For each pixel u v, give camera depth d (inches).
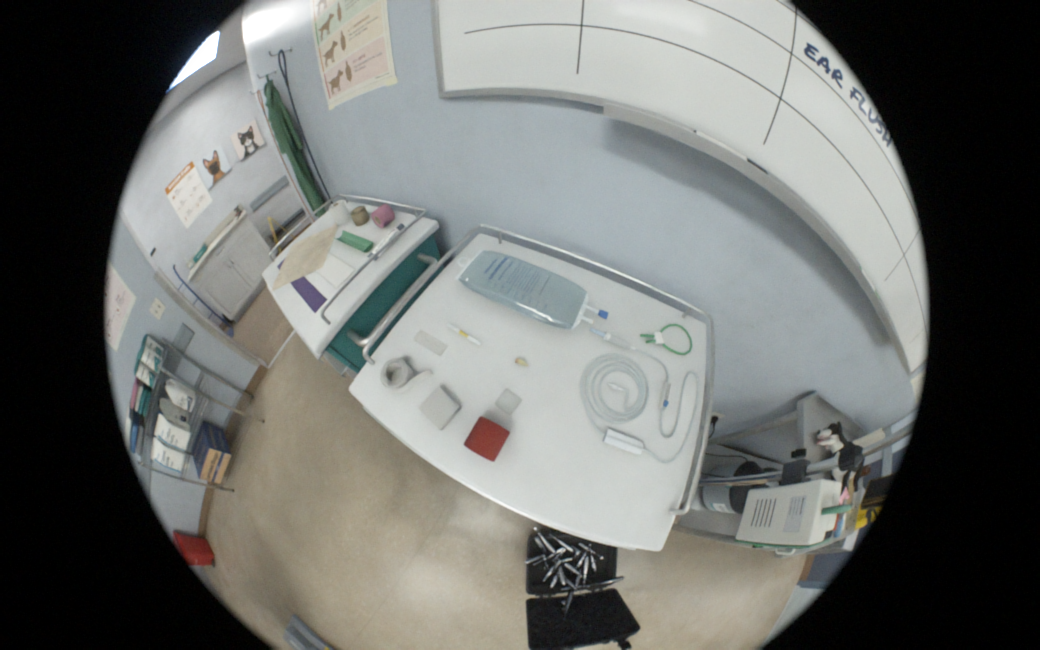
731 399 24.92
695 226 13.73
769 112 4.48
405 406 13.61
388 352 15.75
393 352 15.77
